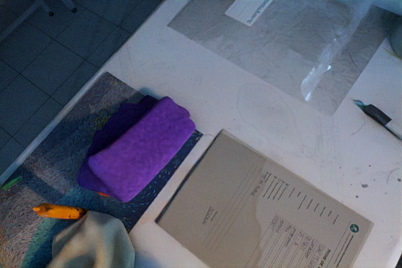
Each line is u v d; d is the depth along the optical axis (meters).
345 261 0.405
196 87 0.552
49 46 1.637
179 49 0.592
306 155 0.475
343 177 0.454
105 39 1.604
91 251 0.422
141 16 1.637
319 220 0.431
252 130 0.503
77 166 0.515
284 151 0.482
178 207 0.464
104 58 1.552
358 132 0.478
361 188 0.444
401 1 0.569
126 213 0.471
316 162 0.468
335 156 0.468
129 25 1.622
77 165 0.516
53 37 1.661
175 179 0.487
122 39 1.588
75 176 0.508
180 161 0.494
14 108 1.499
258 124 0.506
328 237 0.419
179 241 0.443
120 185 0.440
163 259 0.440
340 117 0.492
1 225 0.490
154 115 0.491
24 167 0.528
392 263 0.402
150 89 0.563
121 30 1.615
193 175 0.480
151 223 0.464
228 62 0.565
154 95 0.557
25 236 0.478
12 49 1.665
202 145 0.504
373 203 0.434
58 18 1.716
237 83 0.544
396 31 0.535
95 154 0.430
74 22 1.686
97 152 0.433
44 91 1.518
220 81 0.550
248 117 0.514
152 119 0.489
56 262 0.431
